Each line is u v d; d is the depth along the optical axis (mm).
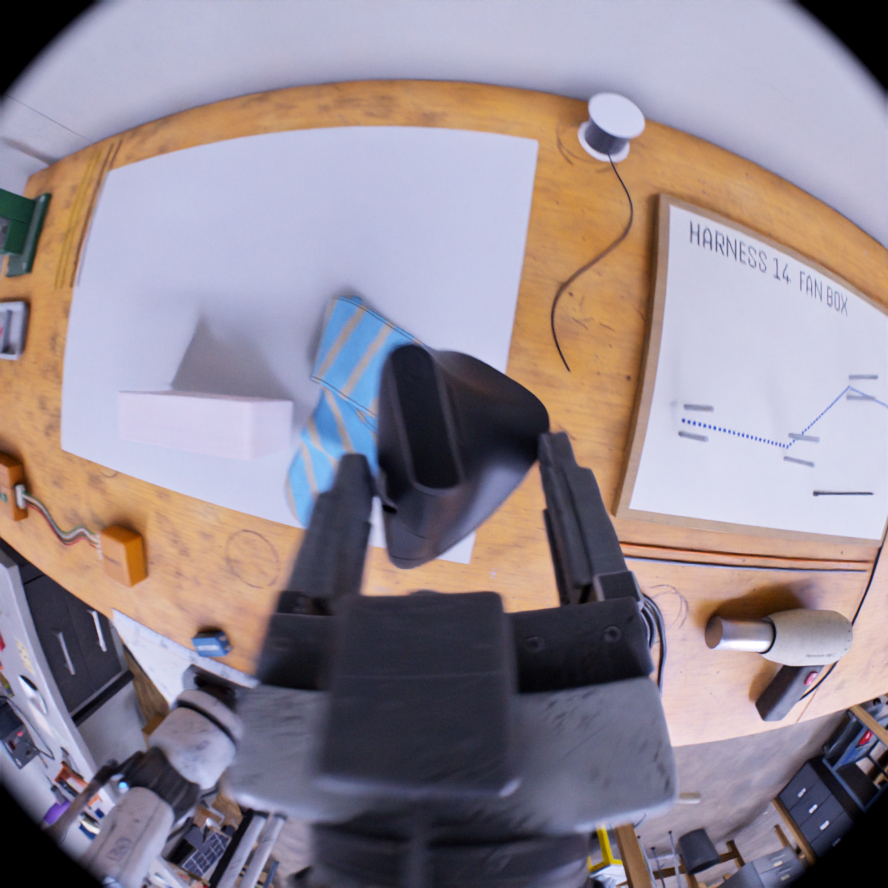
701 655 299
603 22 152
